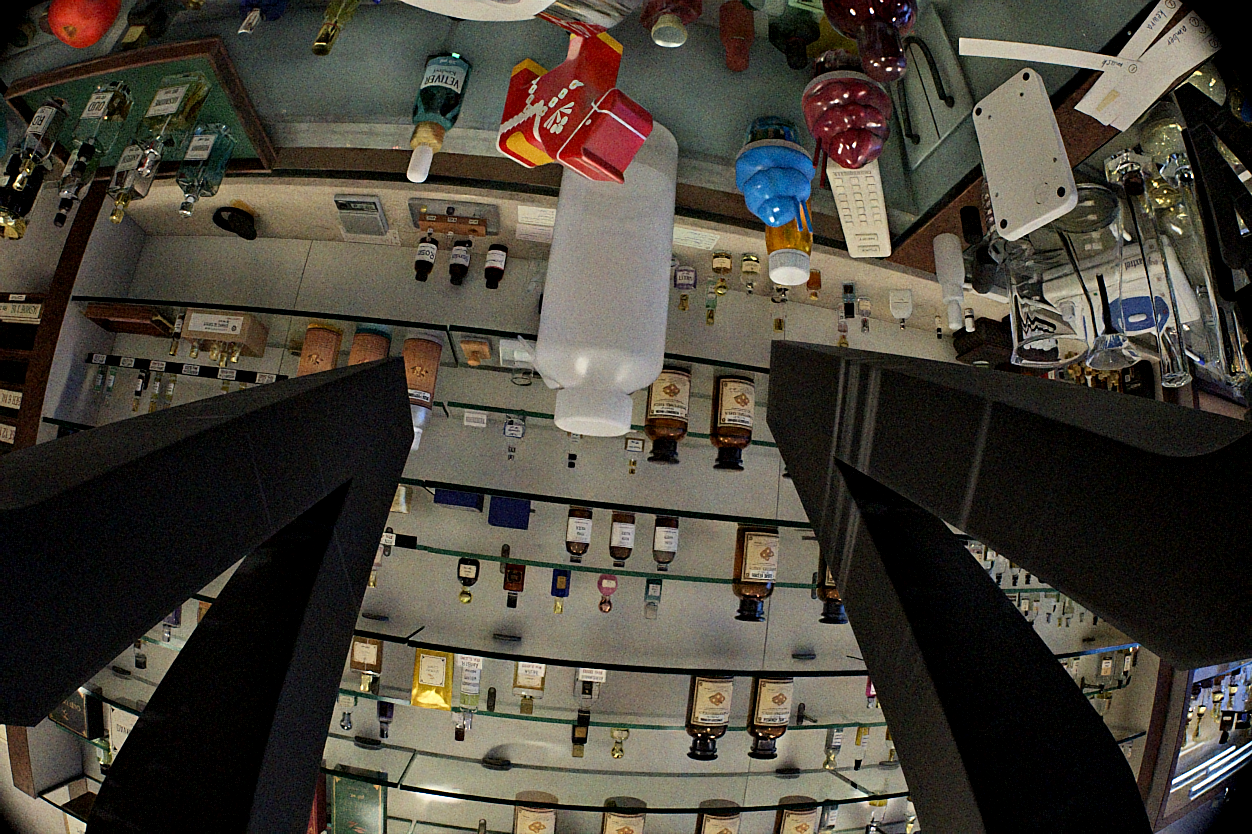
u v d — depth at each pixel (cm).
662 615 146.1
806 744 144.0
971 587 5.0
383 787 109.7
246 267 148.3
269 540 5.5
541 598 143.4
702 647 145.8
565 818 133.7
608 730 139.4
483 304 154.5
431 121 41.2
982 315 153.5
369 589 138.6
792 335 163.5
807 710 145.8
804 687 146.8
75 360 121.5
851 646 150.2
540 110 39.0
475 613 140.9
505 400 150.8
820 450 6.4
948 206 53.9
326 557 5.4
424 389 126.6
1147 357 153.4
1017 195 35.4
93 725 102.2
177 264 145.8
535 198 131.7
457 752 133.9
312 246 151.7
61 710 99.5
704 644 146.0
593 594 145.1
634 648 143.9
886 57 28.0
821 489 6.4
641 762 138.7
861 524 5.6
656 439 133.4
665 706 142.1
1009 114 35.6
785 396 7.2
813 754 143.7
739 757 141.6
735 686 144.9
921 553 5.3
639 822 115.2
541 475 148.7
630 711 140.9
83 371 125.8
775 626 148.8
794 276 54.3
